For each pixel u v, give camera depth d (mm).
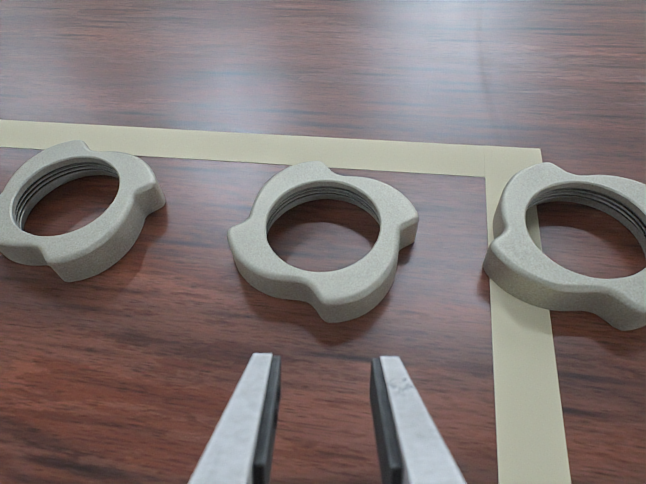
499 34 307
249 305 201
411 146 251
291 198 224
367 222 224
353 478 160
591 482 155
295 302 201
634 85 269
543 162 239
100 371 188
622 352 180
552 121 256
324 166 224
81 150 241
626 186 205
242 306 201
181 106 284
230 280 209
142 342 194
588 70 280
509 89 274
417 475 73
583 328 186
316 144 257
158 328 198
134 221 222
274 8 344
